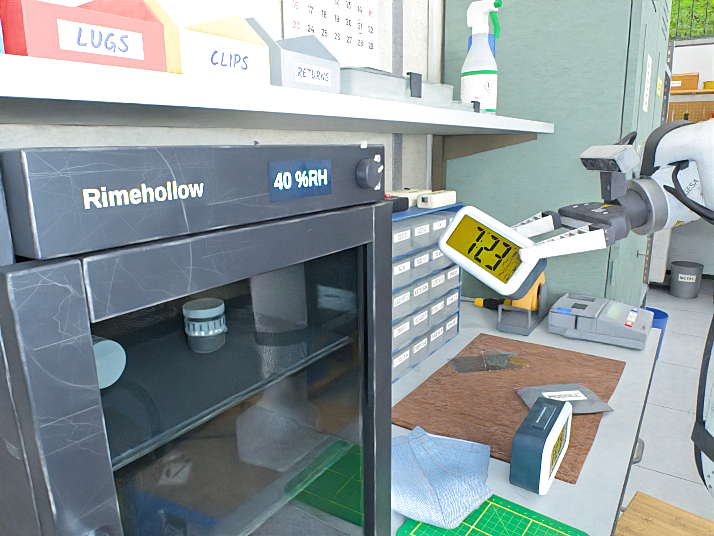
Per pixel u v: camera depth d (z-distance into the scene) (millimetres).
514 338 1107
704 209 540
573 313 1085
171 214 245
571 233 588
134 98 319
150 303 241
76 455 218
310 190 329
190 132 736
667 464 1991
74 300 210
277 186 303
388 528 488
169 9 682
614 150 602
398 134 1221
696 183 610
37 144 565
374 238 403
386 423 458
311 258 340
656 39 1410
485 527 550
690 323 3582
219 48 416
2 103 294
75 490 219
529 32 1218
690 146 562
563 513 573
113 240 222
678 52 4158
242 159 278
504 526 551
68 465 216
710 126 546
